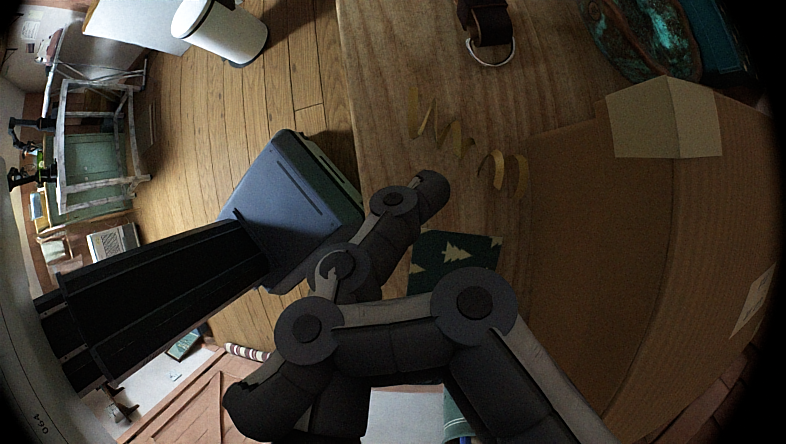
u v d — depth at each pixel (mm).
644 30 66
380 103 146
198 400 959
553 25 102
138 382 918
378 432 830
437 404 949
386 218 78
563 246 98
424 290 165
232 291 621
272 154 729
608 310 54
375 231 75
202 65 1016
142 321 330
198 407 903
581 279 80
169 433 636
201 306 498
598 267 67
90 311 229
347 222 737
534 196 129
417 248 160
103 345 219
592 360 59
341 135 927
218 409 913
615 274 52
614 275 53
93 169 1071
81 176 954
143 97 1211
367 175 158
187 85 1070
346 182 867
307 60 886
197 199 1207
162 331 367
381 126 149
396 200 84
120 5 377
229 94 1010
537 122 124
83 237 1140
